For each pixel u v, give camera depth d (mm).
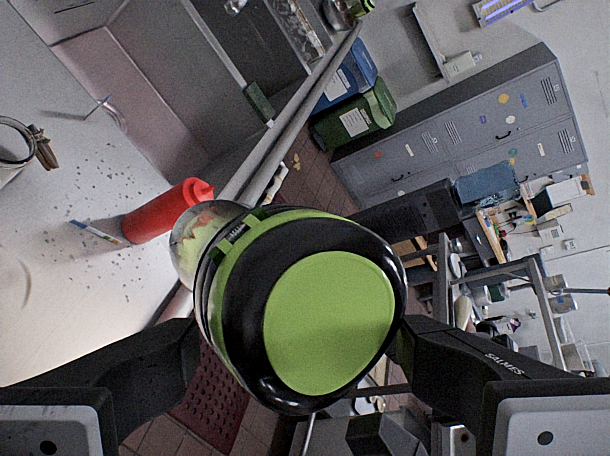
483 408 77
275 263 116
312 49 1397
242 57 1463
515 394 72
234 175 898
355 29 2096
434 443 1515
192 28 972
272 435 1902
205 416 1614
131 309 592
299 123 1175
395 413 1641
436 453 1482
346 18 1903
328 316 118
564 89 2598
